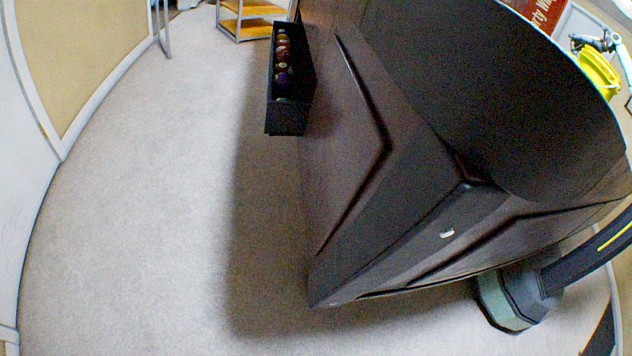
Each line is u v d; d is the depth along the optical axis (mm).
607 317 733
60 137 734
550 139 77
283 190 964
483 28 78
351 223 256
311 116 441
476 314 768
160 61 1387
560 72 58
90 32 769
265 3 1812
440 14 98
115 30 1003
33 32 365
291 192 966
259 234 830
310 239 433
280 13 1703
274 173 1005
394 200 168
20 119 439
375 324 707
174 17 1977
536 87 70
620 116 1019
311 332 660
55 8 433
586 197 138
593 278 1005
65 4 485
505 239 207
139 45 1357
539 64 64
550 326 733
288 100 525
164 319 575
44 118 586
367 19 187
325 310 713
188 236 762
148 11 1318
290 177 1010
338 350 636
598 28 999
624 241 265
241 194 912
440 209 120
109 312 521
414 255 180
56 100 657
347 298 327
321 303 342
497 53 78
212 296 664
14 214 425
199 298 649
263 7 1709
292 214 907
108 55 1018
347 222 268
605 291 930
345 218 274
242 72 1437
